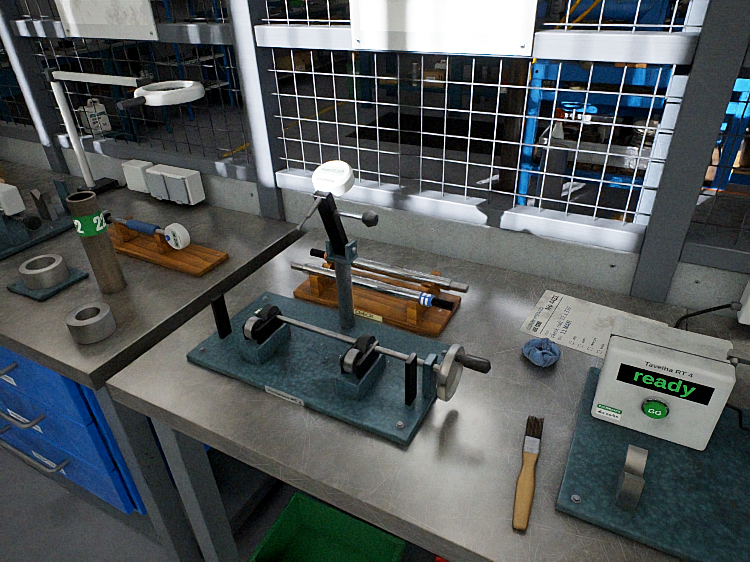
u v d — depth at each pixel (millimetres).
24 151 1745
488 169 3986
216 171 1330
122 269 1102
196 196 1354
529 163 2967
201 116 5708
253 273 1068
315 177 732
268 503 1591
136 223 1145
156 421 858
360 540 1218
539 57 841
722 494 588
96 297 1011
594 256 976
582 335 857
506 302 947
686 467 620
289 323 809
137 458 994
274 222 1274
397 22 916
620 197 3449
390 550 1176
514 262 1063
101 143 1501
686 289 925
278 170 1247
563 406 726
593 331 865
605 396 663
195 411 743
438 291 951
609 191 3541
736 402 721
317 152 4489
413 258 1097
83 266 1119
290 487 1637
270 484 1479
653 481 605
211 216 1318
